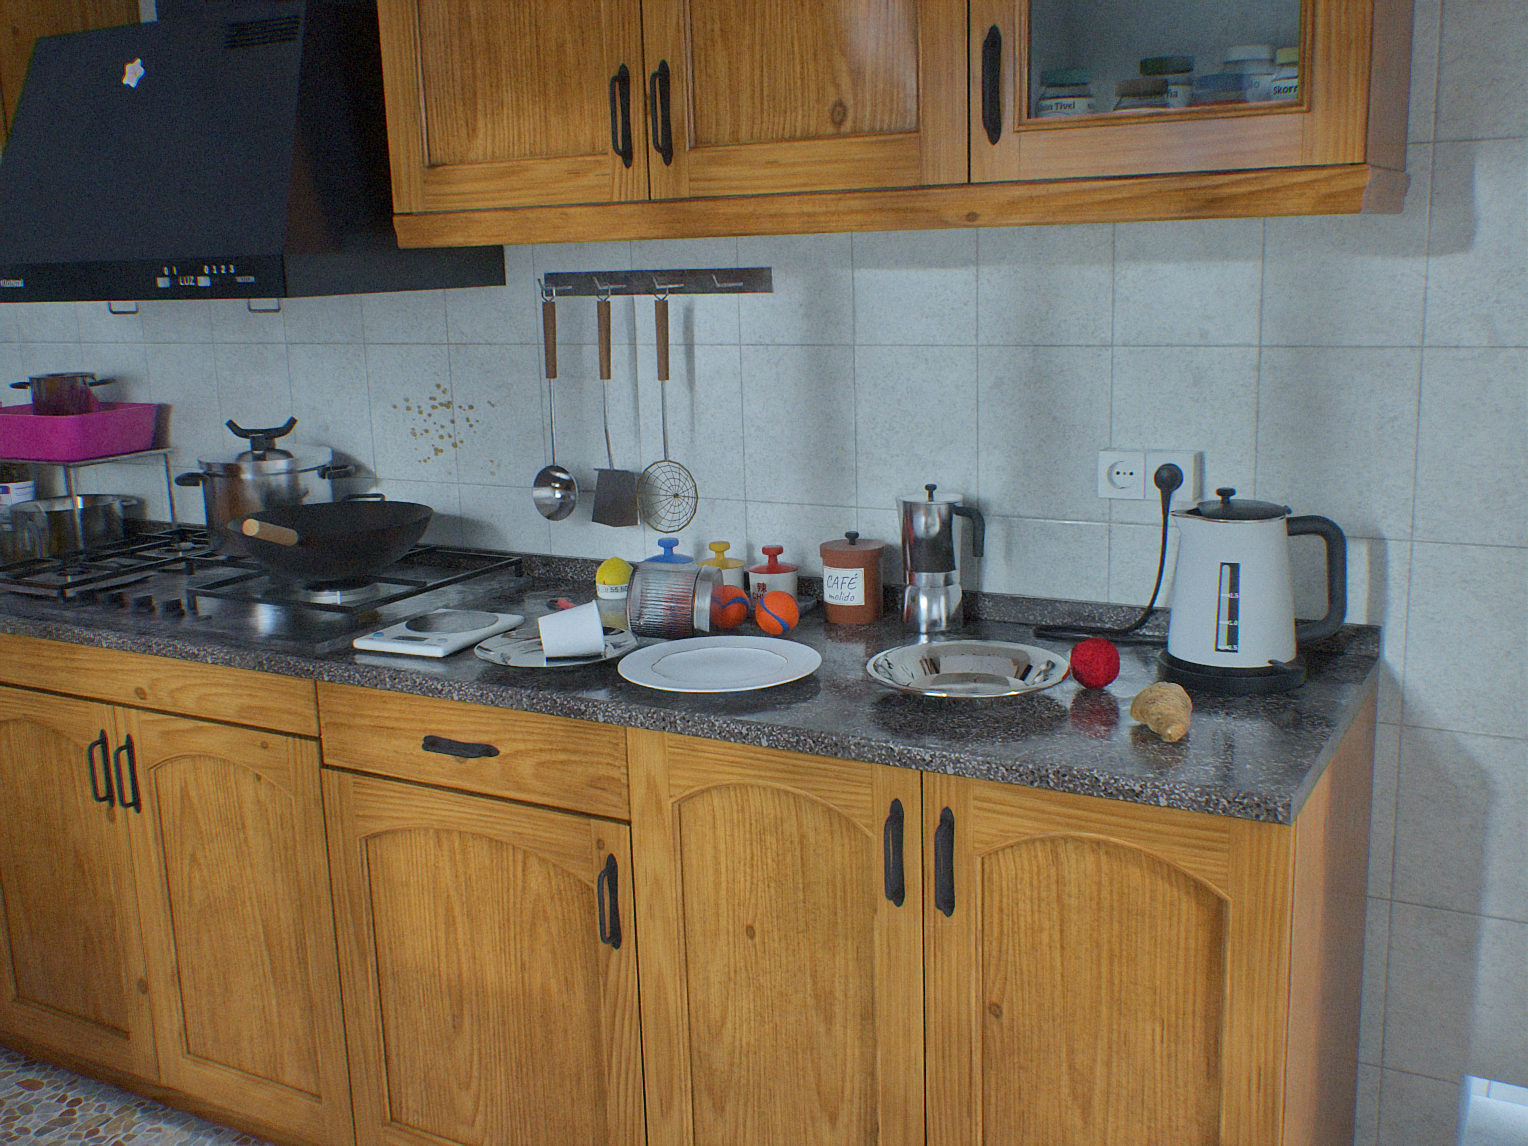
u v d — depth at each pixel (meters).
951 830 1.745
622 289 2.506
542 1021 2.130
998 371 2.221
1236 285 2.034
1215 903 1.618
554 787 2.029
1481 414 1.918
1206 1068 1.659
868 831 1.801
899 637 2.200
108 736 2.479
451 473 2.772
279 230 2.202
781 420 2.414
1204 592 1.886
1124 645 2.118
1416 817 2.053
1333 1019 1.904
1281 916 1.576
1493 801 2.001
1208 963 1.634
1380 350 1.962
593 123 2.093
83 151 2.450
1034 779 1.660
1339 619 1.910
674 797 1.933
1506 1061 2.057
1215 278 2.045
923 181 1.869
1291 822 1.537
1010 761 1.671
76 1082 2.801
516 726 2.041
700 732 1.868
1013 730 1.767
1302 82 1.638
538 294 2.598
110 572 2.642
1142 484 2.110
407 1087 2.294
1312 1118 1.811
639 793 1.960
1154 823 1.624
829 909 1.855
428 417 2.773
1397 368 1.956
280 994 2.398
